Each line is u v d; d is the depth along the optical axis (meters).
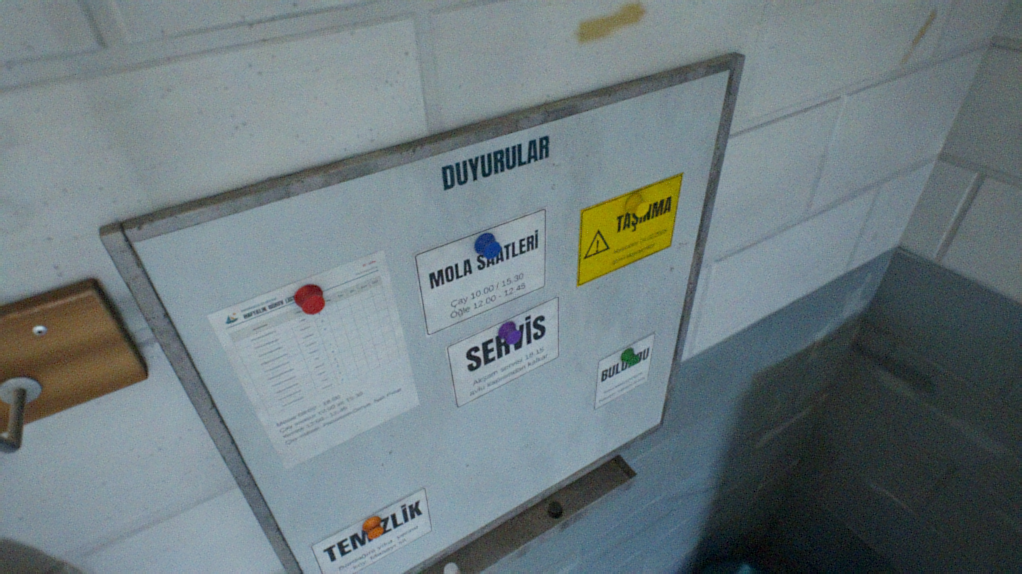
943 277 1.105
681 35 0.573
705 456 1.203
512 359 0.676
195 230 0.411
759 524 1.728
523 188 0.550
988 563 1.226
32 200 0.362
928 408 1.223
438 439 0.682
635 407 0.900
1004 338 1.051
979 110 0.965
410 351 0.584
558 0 0.482
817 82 0.731
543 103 0.528
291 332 0.497
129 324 0.434
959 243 1.061
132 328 0.436
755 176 0.767
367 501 0.672
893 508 1.386
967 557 1.263
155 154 0.385
